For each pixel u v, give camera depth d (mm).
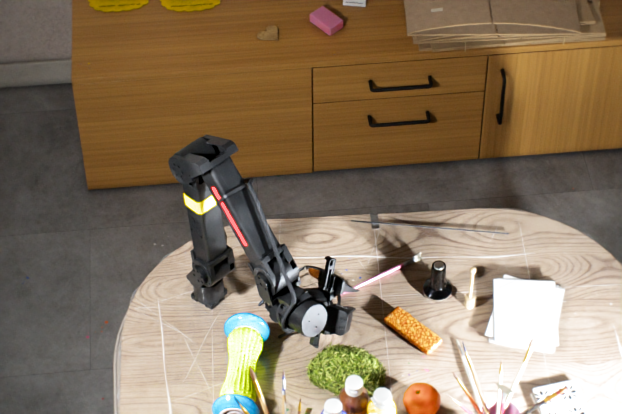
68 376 4040
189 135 4356
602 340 3155
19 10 4564
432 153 4499
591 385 3083
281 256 2940
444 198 4444
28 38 4639
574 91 4385
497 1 4148
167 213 4410
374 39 4273
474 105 4384
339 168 4504
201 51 4243
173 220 4392
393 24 4313
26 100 4711
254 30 4299
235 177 2913
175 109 4284
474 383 3087
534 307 3192
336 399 2862
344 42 4265
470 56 4260
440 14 4125
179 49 4249
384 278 3264
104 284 4241
